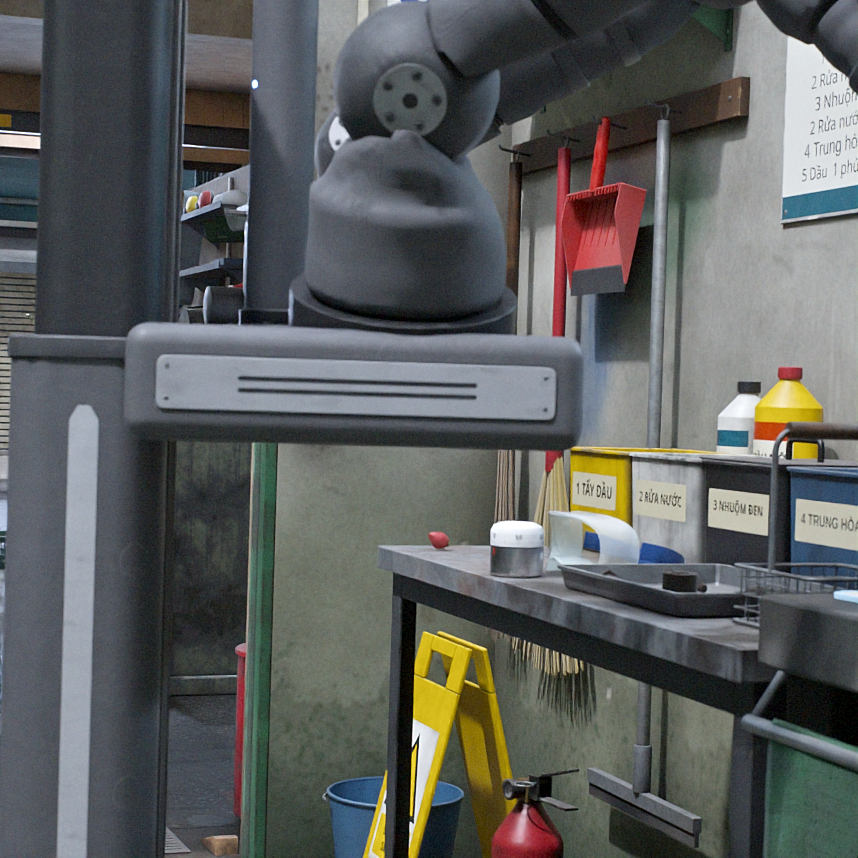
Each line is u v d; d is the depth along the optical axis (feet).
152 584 4.433
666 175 9.588
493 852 9.098
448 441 4.139
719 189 9.349
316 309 4.205
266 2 4.727
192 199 23.479
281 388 4.083
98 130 4.389
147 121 4.414
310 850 11.682
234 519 18.770
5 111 44.208
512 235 11.495
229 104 52.079
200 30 38.438
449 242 4.110
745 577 5.701
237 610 18.810
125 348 4.356
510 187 11.501
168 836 12.754
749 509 6.847
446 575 7.325
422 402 4.114
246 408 4.077
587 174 10.870
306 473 11.597
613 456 7.965
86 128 4.386
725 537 7.036
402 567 7.832
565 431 4.153
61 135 4.388
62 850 4.373
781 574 5.420
